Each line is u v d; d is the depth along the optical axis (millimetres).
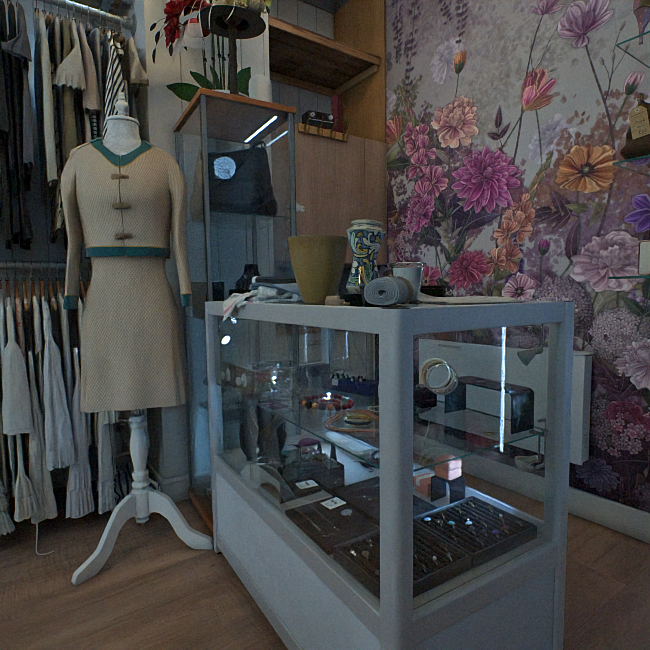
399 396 715
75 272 1481
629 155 1372
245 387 1380
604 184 1683
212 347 1533
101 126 1733
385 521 746
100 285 1481
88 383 1478
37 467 1638
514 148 1968
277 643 1190
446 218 2294
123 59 1821
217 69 2013
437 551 935
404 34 2451
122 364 1478
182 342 1618
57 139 1660
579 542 1639
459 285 2253
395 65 2520
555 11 1789
